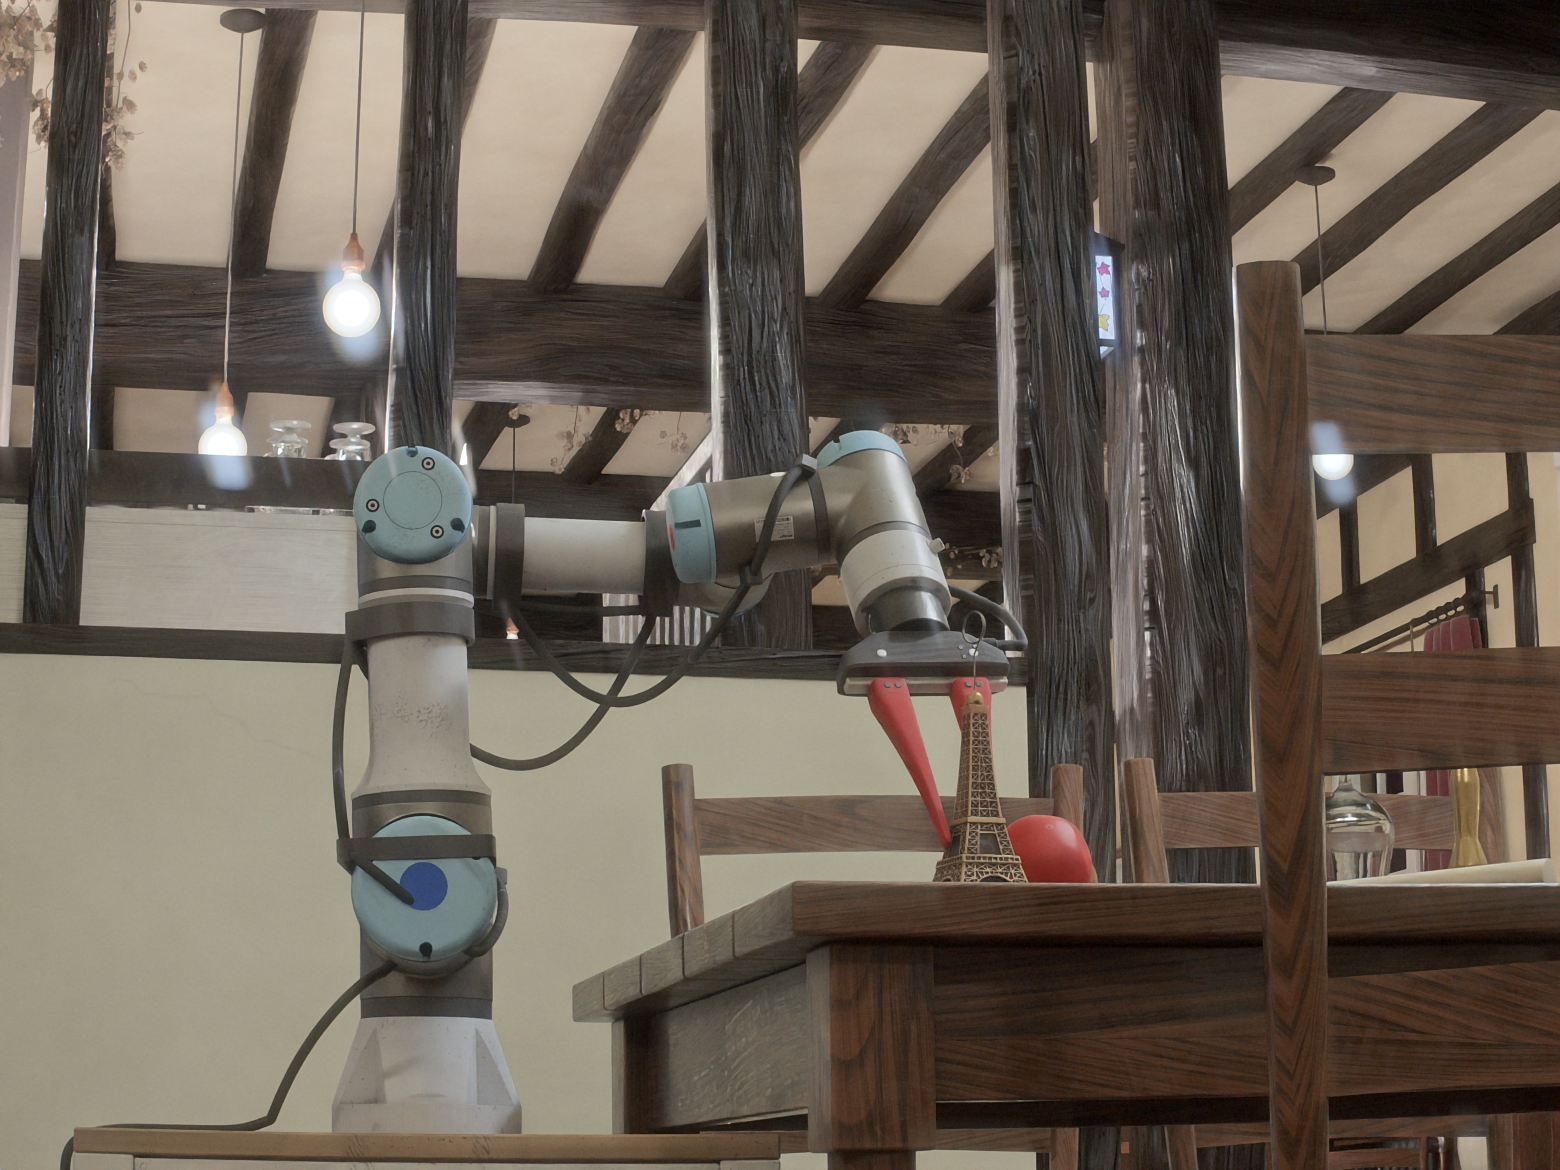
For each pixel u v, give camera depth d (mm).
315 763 3951
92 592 4085
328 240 7465
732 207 4329
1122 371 5416
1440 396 1290
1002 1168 4065
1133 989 1608
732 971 1753
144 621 4095
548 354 7779
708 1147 1769
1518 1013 1273
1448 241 7561
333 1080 3872
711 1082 1932
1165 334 5348
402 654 1836
